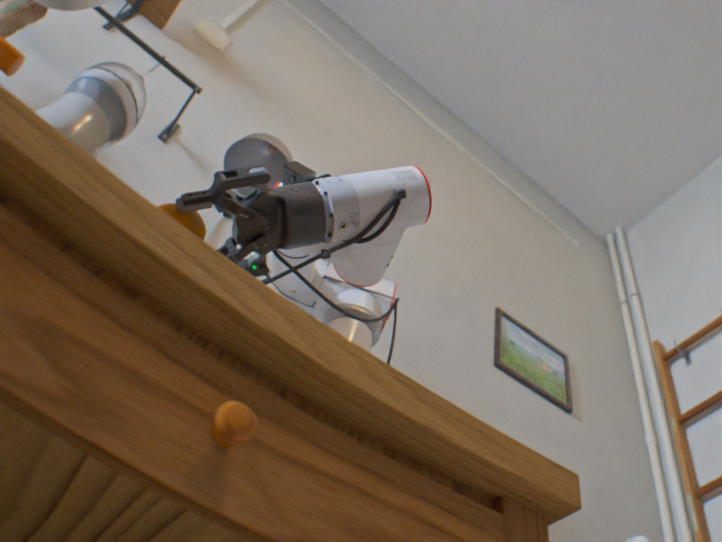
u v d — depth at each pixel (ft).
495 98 8.287
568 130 8.548
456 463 1.717
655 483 5.953
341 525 1.320
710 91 8.267
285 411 1.419
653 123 8.509
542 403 5.647
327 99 6.233
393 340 3.678
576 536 4.741
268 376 1.524
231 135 4.789
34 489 1.233
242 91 5.244
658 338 7.507
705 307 7.230
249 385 1.389
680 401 6.613
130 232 1.297
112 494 1.218
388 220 2.546
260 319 1.445
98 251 1.313
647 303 8.070
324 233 2.406
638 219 9.330
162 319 1.388
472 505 1.659
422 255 5.769
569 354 6.586
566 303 7.293
